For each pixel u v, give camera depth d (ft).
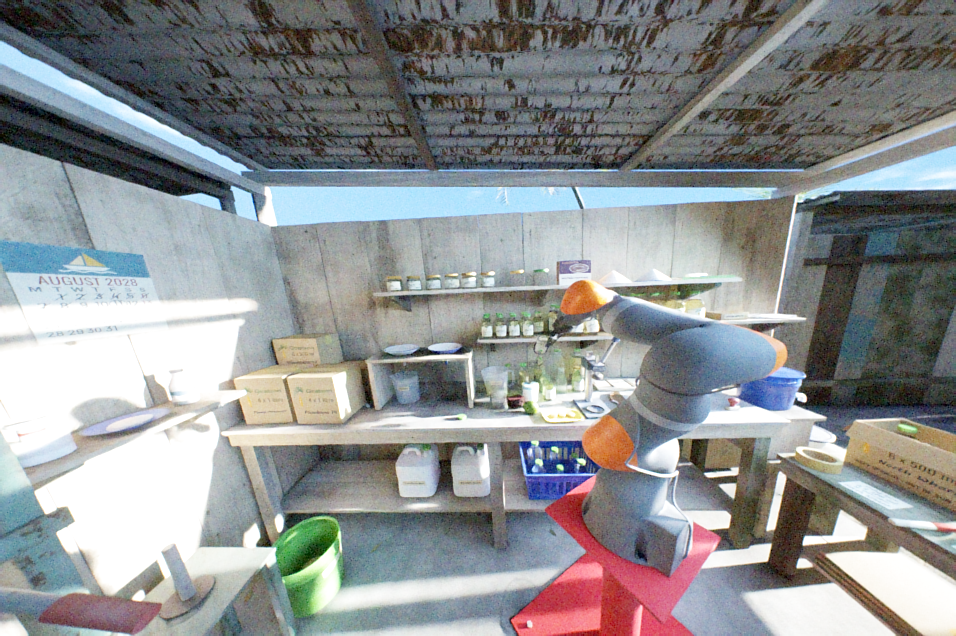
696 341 1.335
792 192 4.301
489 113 3.298
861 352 7.432
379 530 4.363
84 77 2.614
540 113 3.282
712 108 3.104
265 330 4.400
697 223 4.398
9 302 2.070
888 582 2.894
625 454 1.906
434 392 4.656
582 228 4.497
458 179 4.535
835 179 3.769
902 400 7.707
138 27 2.225
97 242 2.558
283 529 4.150
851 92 2.870
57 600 1.074
